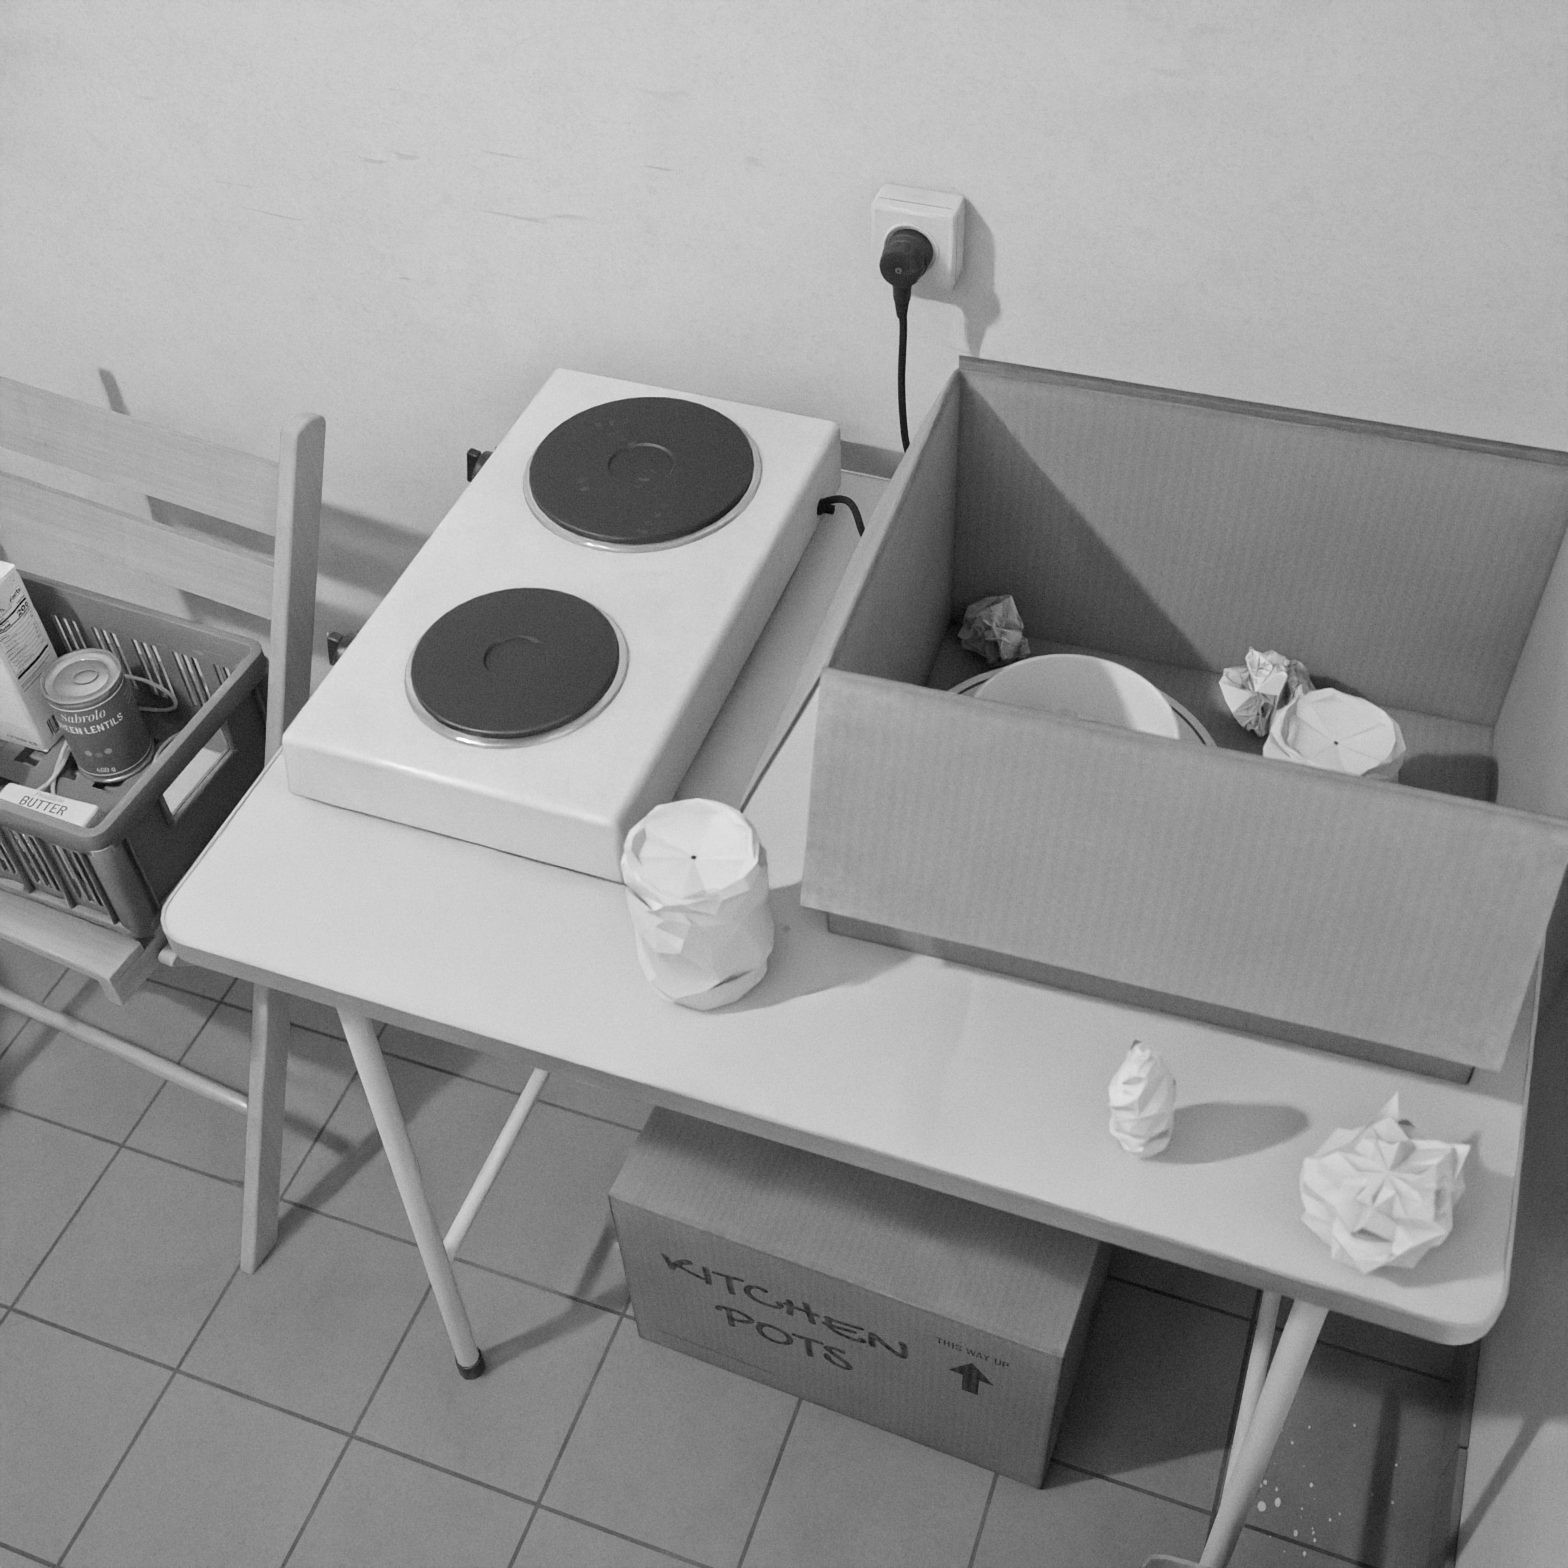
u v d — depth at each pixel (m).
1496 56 1.163
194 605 2.090
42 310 1.820
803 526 1.454
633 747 1.249
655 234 1.492
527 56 1.413
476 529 1.411
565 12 1.374
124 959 1.591
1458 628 1.276
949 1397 1.631
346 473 1.835
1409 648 1.303
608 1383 1.787
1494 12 1.144
